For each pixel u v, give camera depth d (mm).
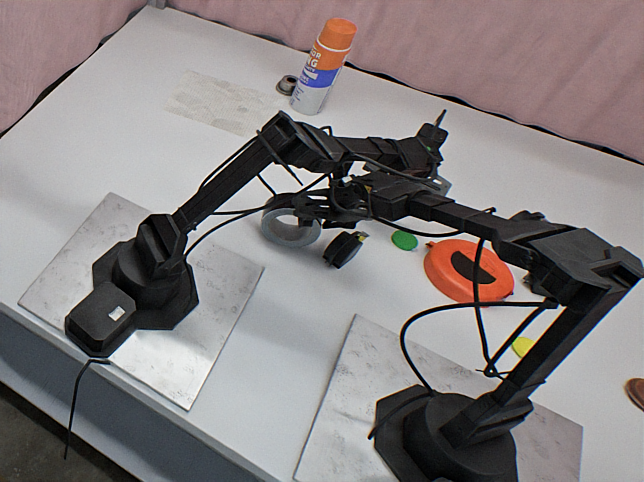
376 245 1263
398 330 1124
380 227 1297
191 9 1911
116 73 1695
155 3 1930
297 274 1215
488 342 1105
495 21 1444
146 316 1128
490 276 1164
